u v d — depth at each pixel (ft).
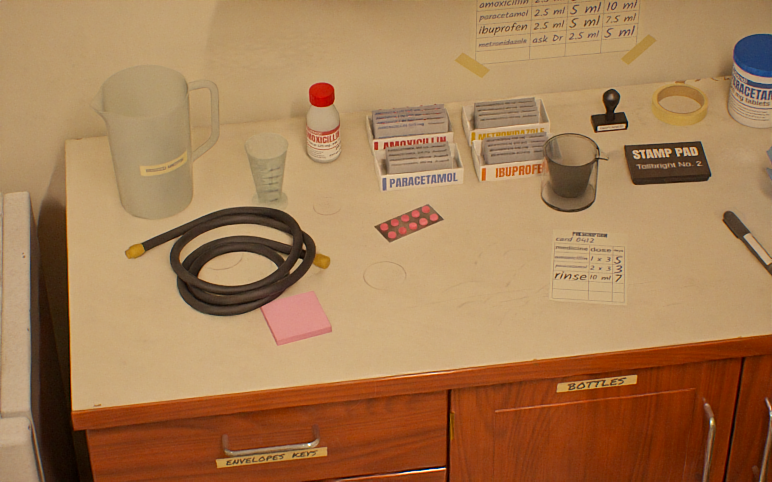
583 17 9.355
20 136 9.355
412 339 8.235
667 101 9.503
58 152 9.451
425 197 8.962
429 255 8.649
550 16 9.323
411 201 8.941
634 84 9.679
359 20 9.186
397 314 8.356
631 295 8.427
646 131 9.321
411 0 9.152
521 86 9.586
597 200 8.927
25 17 8.910
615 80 9.645
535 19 9.322
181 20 9.043
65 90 9.213
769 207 8.871
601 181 9.033
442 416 8.338
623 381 8.351
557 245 8.681
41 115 9.290
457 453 8.509
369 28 9.224
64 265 9.937
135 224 8.844
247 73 9.298
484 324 8.300
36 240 9.455
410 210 8.892
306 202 8.947
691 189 8.979
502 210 8.882
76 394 8.012
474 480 8.645
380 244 8.712
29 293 8.798
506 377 8.157
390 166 8.945
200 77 9.274
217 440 8.238
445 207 8.905
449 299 8.425
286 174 9.108
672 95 9.535
